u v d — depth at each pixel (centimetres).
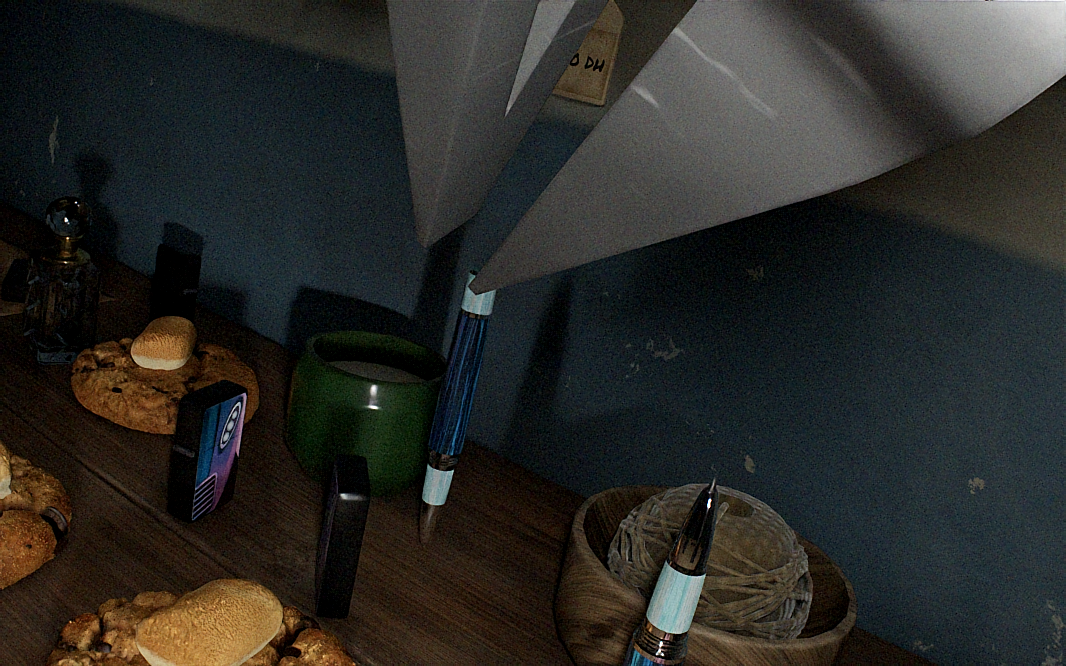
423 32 8.6
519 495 47.6
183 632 25.7
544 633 36.3
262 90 59.0
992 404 38.7
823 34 5.8
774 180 7.0
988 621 39.7
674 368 46.3
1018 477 38.4
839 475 42.6
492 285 10.5
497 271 10.3
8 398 43.7
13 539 30.4
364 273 56.2
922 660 40.5
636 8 45.0
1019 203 37.2
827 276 41.8
